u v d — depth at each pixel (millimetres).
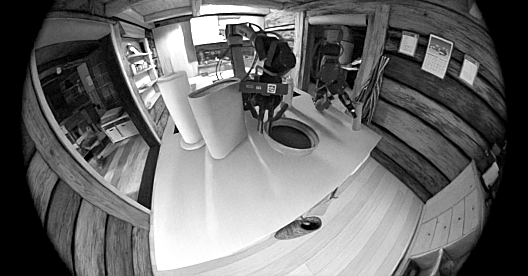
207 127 304
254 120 568
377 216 765
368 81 1110
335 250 630
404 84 852
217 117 313
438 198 435
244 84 291
